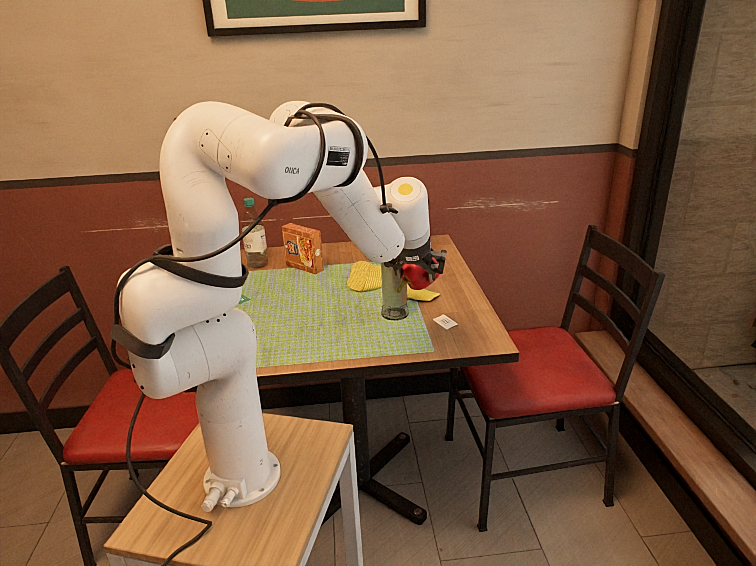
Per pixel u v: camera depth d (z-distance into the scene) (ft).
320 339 4.443
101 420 5.068
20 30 5.337
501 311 7.259
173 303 2.245
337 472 3.171
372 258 3.097
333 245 6.237
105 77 5.588
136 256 6.422
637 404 5.807
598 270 7.147
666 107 5.819
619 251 5.397
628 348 5.074
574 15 5.800
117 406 5.230
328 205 2.837
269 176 2.030
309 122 2.337
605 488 5.807
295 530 2.739
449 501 6.007
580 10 5.786
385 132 6.113
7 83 5.519
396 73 5.862
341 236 6.580
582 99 6.184
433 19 5.676
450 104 6.057
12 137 5.737
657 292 4.784
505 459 6.533
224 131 2.095
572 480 6.207
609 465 5.613
